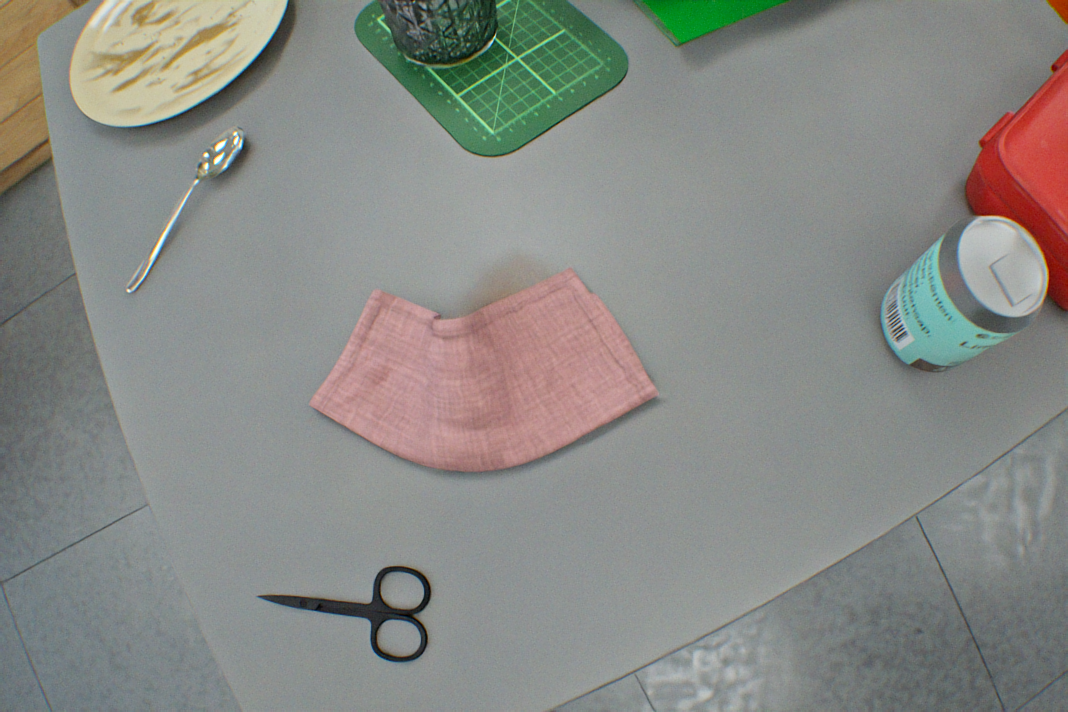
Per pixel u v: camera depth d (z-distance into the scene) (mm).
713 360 451
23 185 1393
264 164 503
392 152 496
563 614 426
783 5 503
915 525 1119
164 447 465
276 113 512
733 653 1102
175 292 488
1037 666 1044
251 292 483
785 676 1087
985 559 1095
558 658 421
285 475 455
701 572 426
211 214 498
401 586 436
